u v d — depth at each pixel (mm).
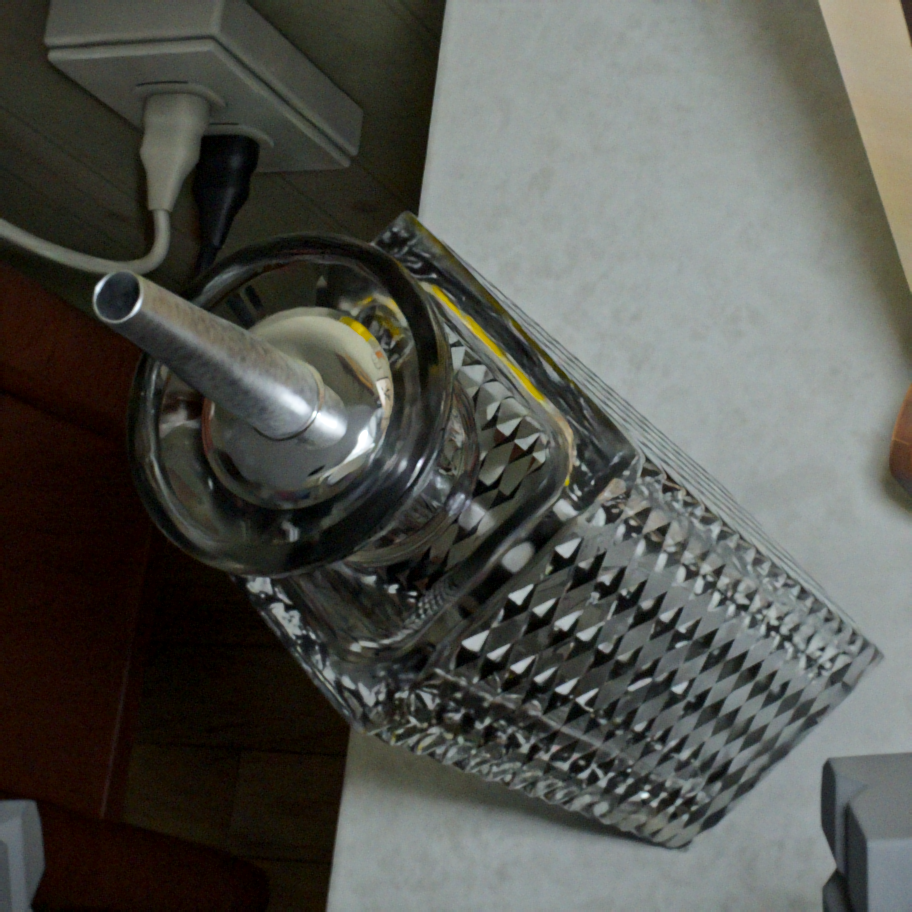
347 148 894
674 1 381
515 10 392
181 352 201
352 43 848
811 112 365
